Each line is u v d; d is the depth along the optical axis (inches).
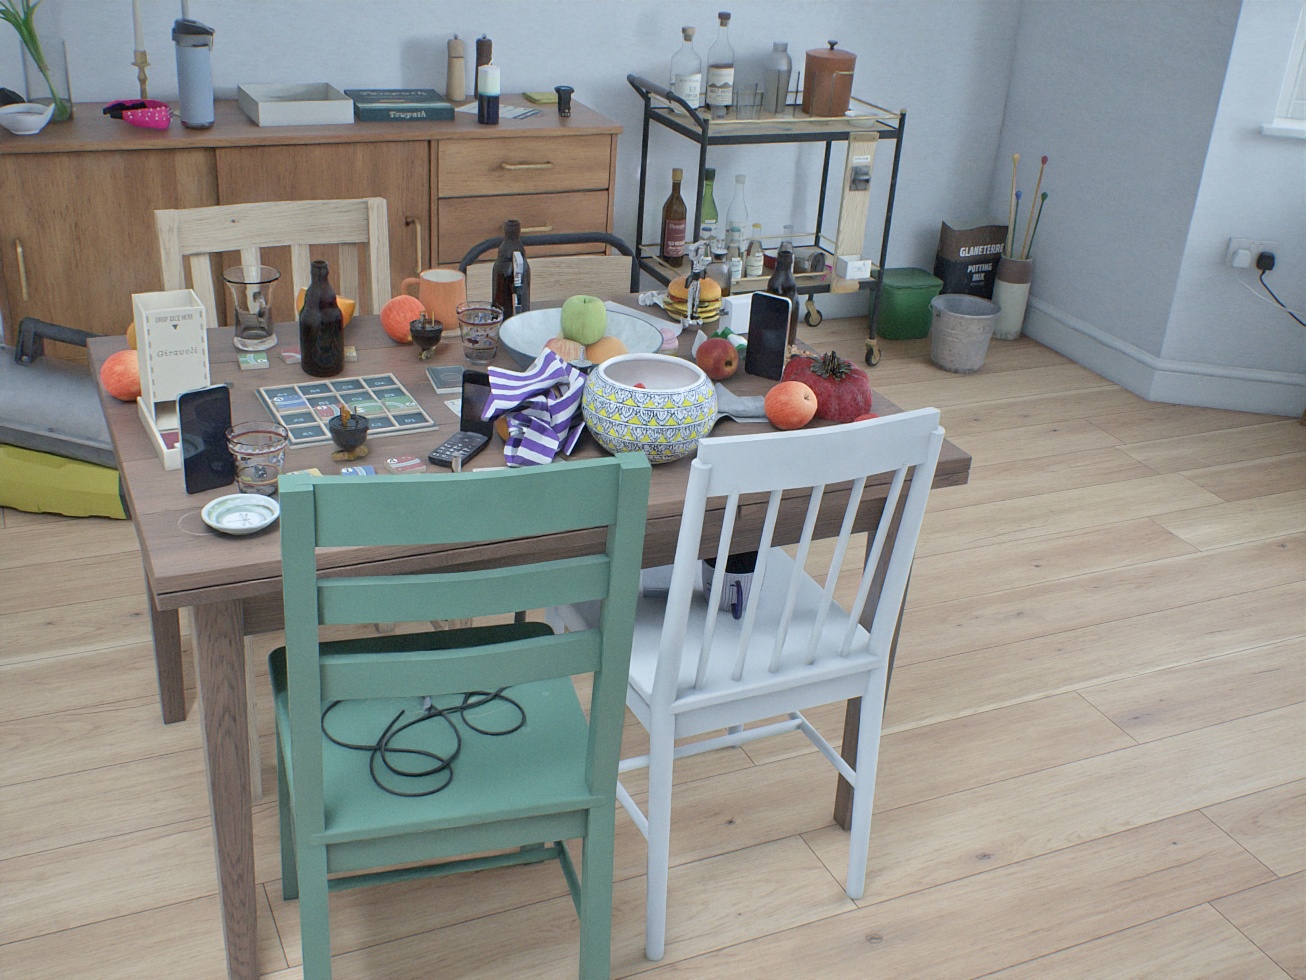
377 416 85.13
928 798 103.20
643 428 79.00
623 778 102.95
